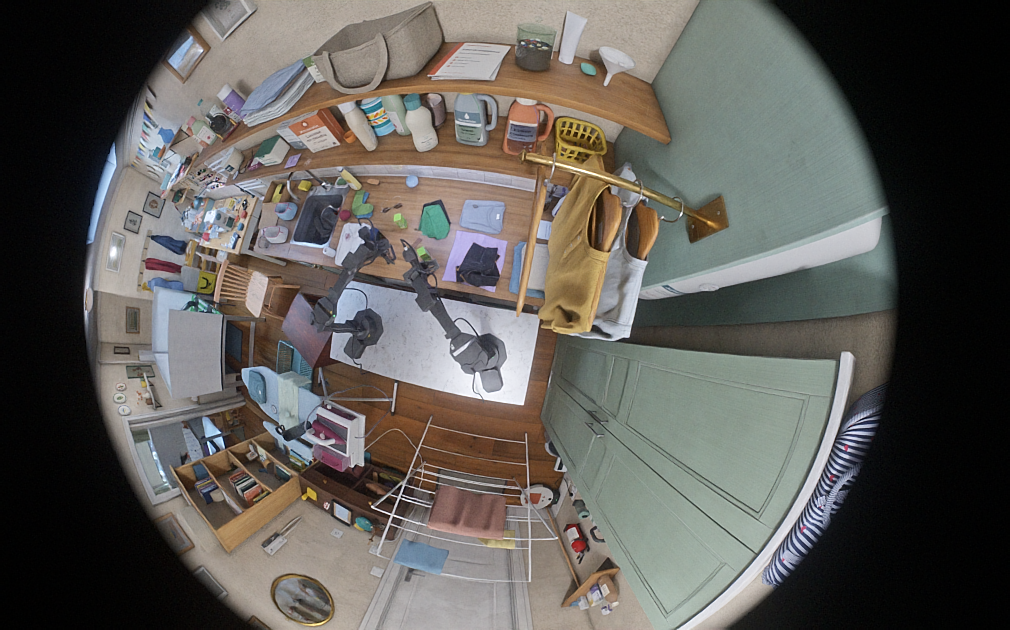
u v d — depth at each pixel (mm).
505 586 793
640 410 654
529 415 1923
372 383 1957
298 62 310
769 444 153
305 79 367
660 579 165
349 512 1050
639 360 743
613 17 228
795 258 194
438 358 1155
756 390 240
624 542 389
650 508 390
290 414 1053
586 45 349
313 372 1961
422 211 1194
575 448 1047
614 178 278
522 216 1190
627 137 589
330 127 618
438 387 1137
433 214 1152
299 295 1447
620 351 897
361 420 1098
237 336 1989
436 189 1213
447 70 365
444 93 629
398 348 1161
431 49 348
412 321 1177
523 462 1864
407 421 1916
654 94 380
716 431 314
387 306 1186
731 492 182
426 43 315
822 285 182
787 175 95
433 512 770
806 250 154
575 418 1176
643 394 668
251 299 1603
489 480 1834
